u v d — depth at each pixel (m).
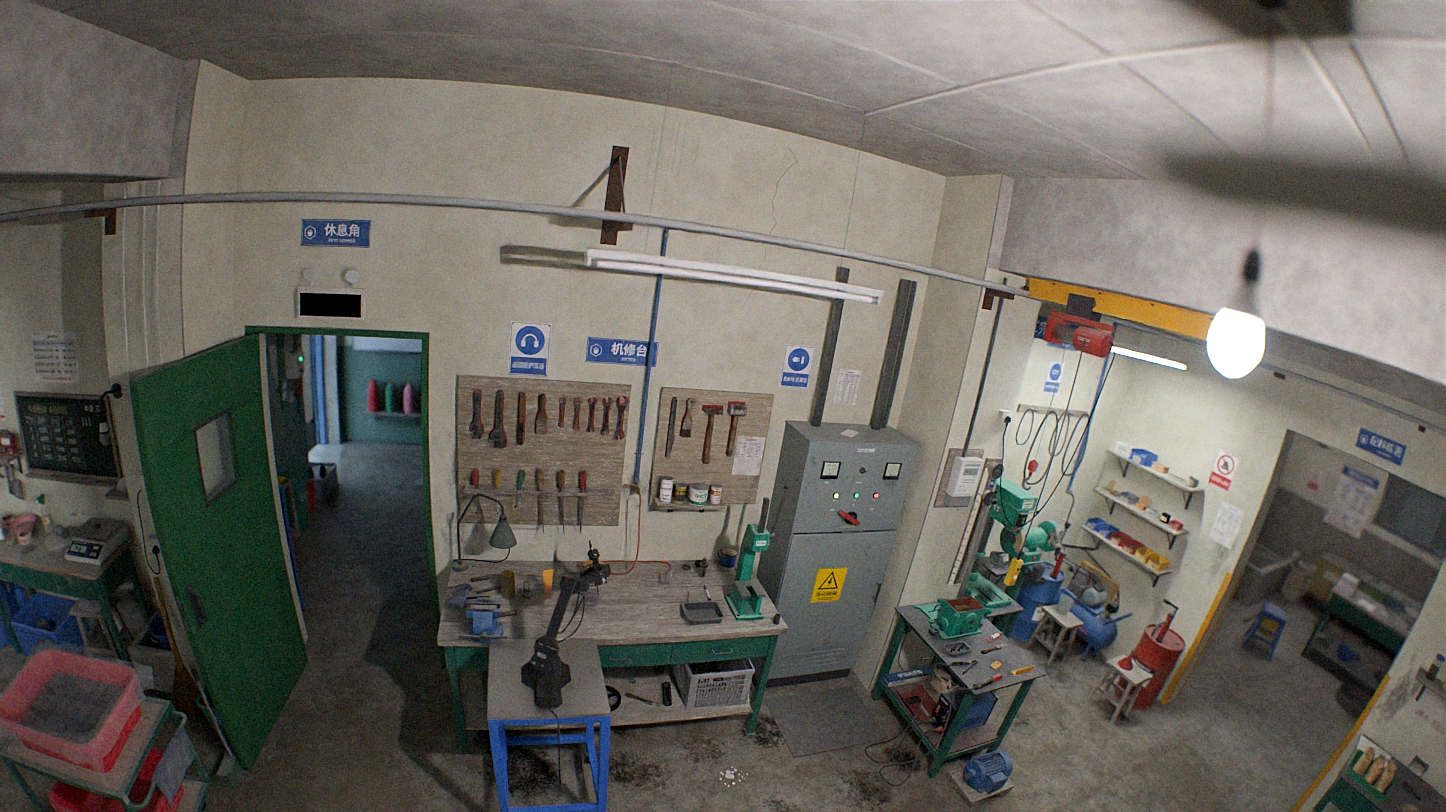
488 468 2.803
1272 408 2.904
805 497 3.066
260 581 2.330
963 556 3.371
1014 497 3.464
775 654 3.395
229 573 2.044
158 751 1.536
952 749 2.855
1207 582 3.299
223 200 1.566
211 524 1.913
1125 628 3.949
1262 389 2.981
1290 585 5.110
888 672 3.421
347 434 6.006
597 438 2.928
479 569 2.881
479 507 2.853
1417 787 1.330
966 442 3.046
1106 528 4.184
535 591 2.800
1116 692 3.602
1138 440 4.017
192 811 1.503
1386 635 3.084
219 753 1.990
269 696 2.299
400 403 6.107
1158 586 3.709
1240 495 3.118
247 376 2.177
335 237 2.247
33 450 1.851
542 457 2.872
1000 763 2.704
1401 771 1.491
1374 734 1.813
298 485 3.995
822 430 3.159
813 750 3.015
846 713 3.342
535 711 1.990
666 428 3.023
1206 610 3.270
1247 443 3.088
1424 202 0.109
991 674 2.760
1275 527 5.899
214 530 1.935
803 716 3.282
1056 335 2.559
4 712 0.888
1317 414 2.572
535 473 2.888
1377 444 2.143
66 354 1.839
